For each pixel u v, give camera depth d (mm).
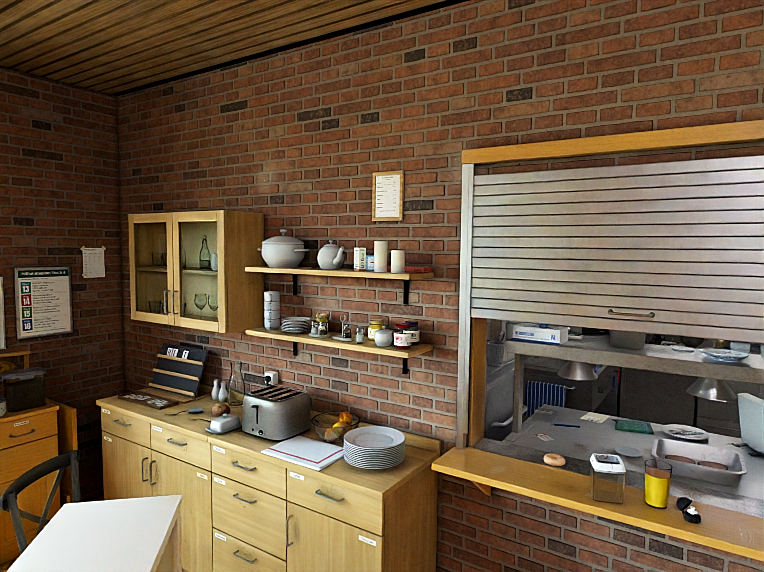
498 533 2279
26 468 2956
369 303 2585
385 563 2059
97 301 3657
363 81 2527
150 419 2823
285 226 2874
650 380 4587
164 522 1709
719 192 1731
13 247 3208
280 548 2348
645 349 2185
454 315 2331
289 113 2809
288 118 2810
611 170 1910
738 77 1710
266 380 2931
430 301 2394
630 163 1902
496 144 2176
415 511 2251
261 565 2425
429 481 2350
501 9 2133
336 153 2649
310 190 2757
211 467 2594
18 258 3232
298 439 2514
